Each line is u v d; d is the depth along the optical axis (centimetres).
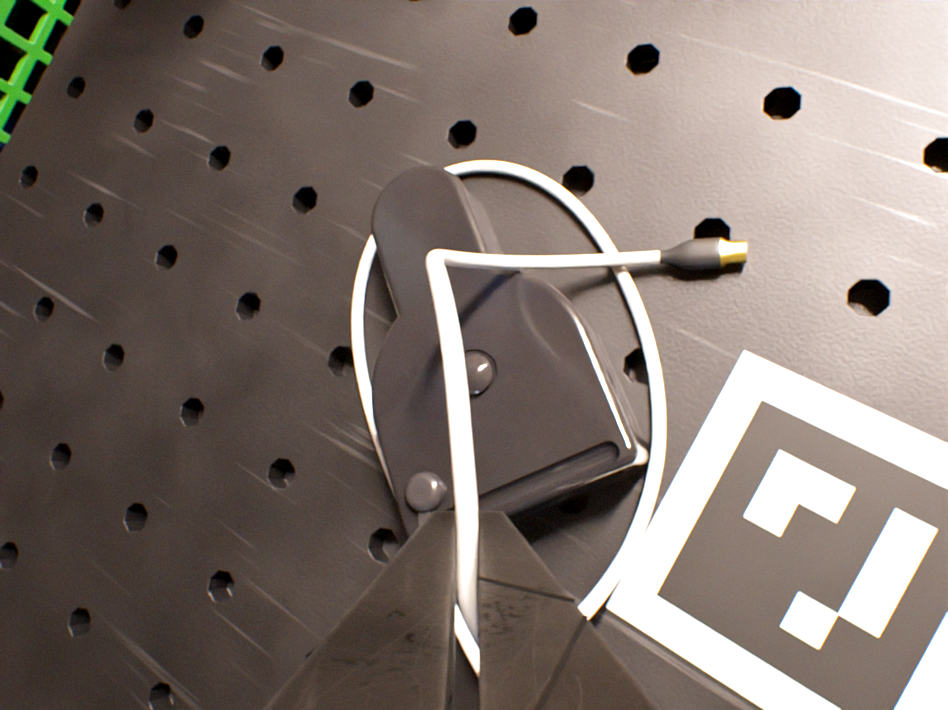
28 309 37.8
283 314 32.4
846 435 24.1
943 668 22.2
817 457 24.3
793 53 26.9
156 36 38.1
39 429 36.1
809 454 24.4
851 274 24.9
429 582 13.6
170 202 35.8
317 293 32.0
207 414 32.9
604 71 29.3
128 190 36.9
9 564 35.9
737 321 25.9
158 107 37.2
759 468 24.8
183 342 34.0
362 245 31.7
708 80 27.8
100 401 35.1
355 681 10.8
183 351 33.9
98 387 35.3
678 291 26.8
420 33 32.6
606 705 10.3
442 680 10.9
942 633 22.3
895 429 23.7
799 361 25.0
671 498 25.6
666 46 28.6
